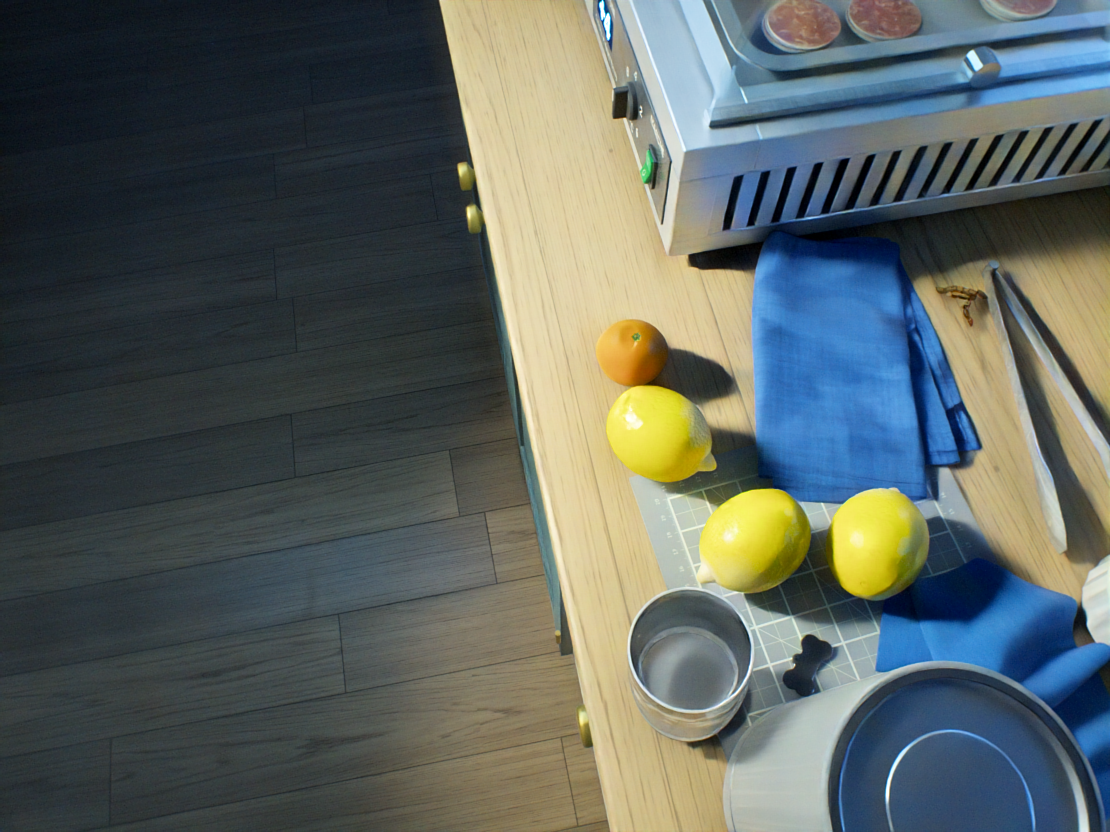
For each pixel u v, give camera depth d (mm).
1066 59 624
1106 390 655
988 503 617
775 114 609
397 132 2006
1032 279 701
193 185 1948
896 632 569
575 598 592
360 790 1382
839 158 635
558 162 765
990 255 713
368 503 1600
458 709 1435
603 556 605
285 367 1732
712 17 676
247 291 1816
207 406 1696
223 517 1593
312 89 2074
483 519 1582
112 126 2035
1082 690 551
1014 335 678
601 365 644
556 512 620
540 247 724
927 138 633
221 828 1360
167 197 1934
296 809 1370
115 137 2019
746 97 620
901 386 647
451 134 2000
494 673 1460
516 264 717
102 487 1624
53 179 1966
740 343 680
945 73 620
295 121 2028
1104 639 558
